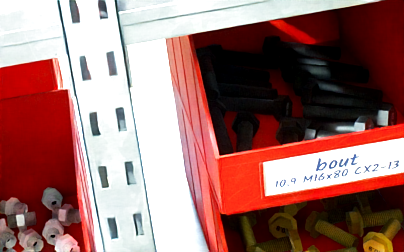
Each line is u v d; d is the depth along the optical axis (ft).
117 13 2.672
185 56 3.280
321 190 2.974
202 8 2.692
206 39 3.980
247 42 3.995
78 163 3.417
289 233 3.466
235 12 2.705
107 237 2.883
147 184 4.194
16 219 3.930
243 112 3.370
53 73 4.009
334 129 3.238
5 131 4.046
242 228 3.597
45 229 3.818
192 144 3.597
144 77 8.692
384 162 2.937
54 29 2.685
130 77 2.746
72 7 2.793
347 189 2.982
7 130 4.045
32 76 4.008
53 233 3.780
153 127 4.666
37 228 3.956
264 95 3.519
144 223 2.876
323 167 2.924
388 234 3.420
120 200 2.848
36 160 4.094
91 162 2.805
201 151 3.299
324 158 2.907
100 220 2.865
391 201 3.676
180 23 2.705
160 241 3.789
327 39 4.011
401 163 2.945
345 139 2.880
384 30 3.394
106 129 2.776
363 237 3.415
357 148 2.899
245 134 3.272
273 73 3.806
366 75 3.544
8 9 2.669
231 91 3.582
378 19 3.442
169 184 4.166
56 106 4.023
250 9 2.705
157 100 4.925
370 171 2.950
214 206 3.156
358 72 3.547
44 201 4.042
